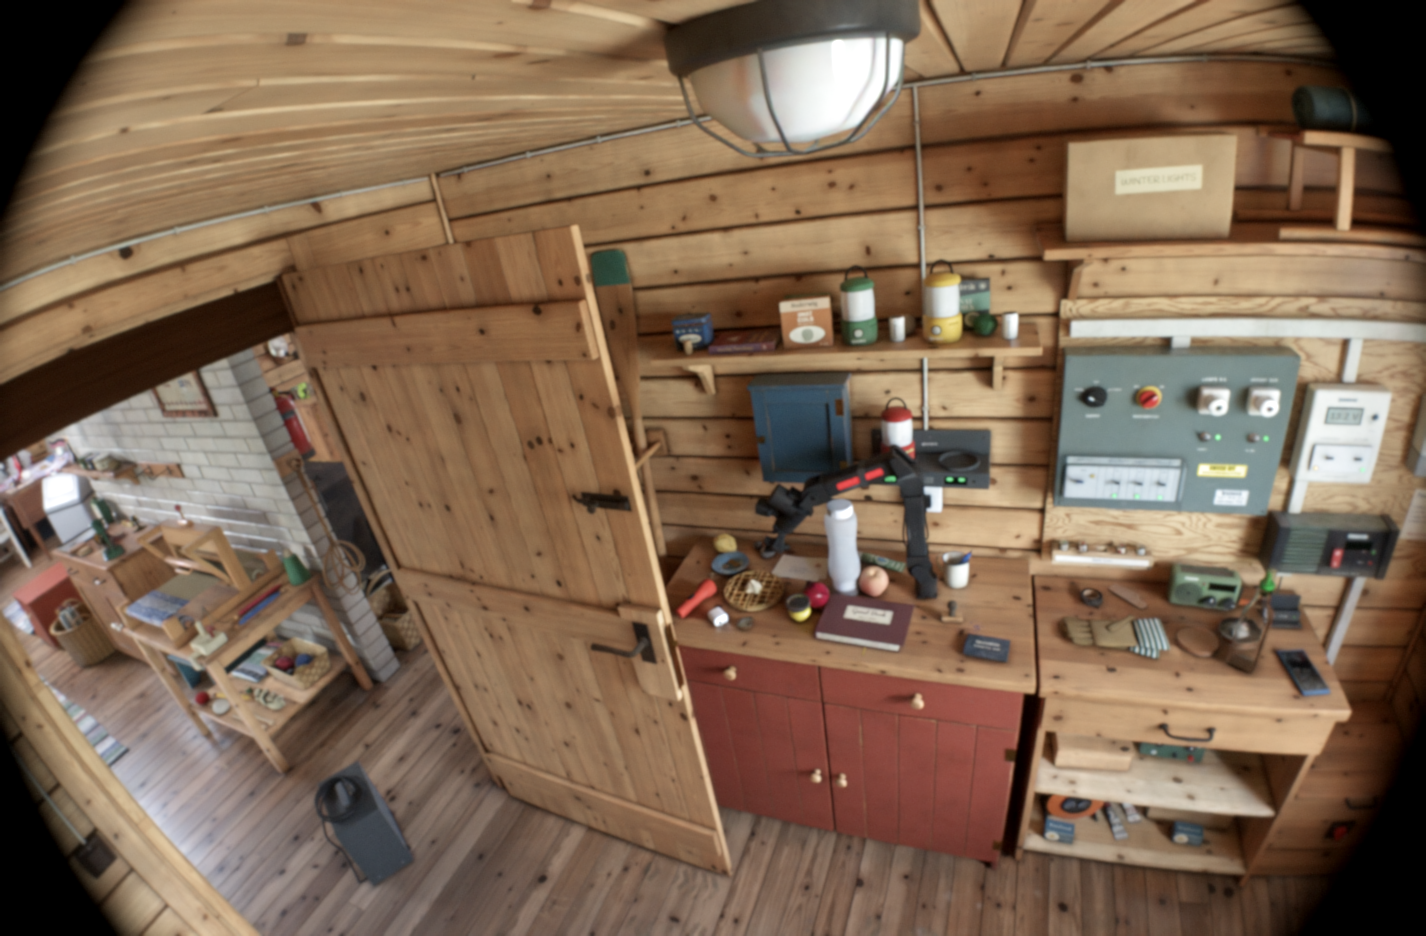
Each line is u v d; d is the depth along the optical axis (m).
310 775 2.612
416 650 3.303
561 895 2.023
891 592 1.827
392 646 3.333
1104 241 1.199
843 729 1.772
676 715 1.682
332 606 2.928
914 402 1.773
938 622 1.689
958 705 1.586
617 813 2.050
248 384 2.444
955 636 1.633
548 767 2.145
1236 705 1.342
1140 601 1.692
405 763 2.621
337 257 1.683
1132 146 1.101
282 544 2.840
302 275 1.495
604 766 1.977
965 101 1.391
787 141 0.504
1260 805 1.515
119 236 1.110
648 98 0.988
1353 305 1.258
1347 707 1.249
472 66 0.471
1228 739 1.404
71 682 3.403
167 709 3.103
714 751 2.028
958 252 1.553
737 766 2.024
